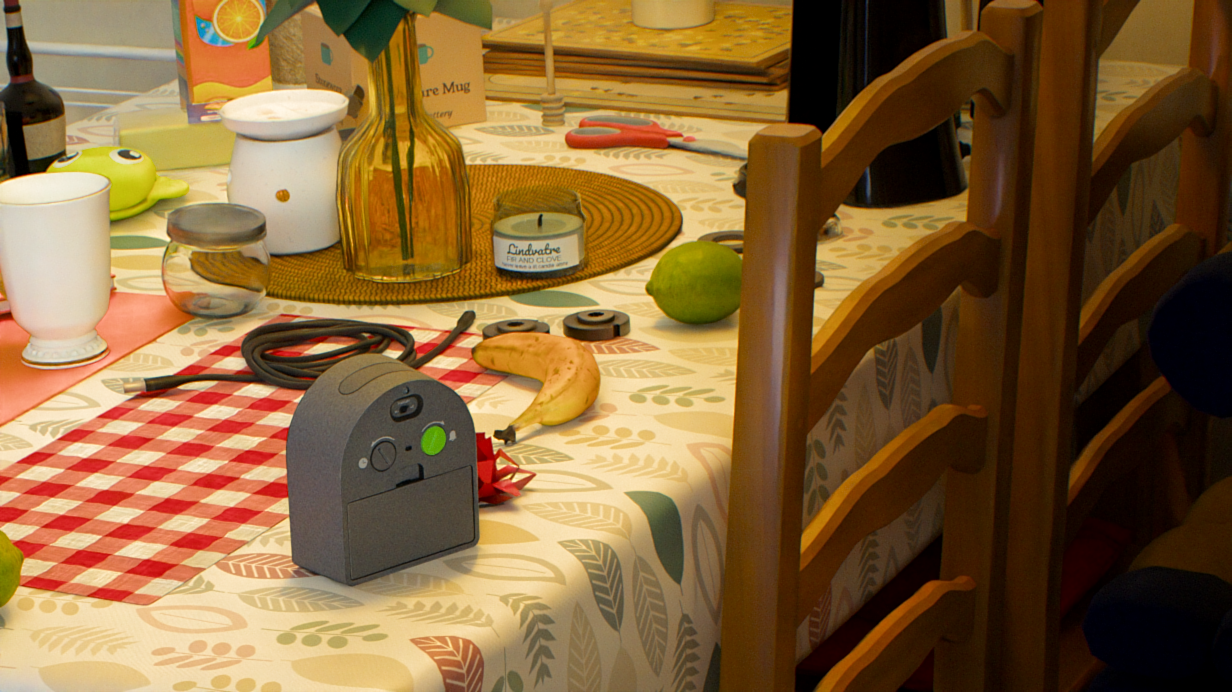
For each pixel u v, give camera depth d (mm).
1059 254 2276
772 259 1870
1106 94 2801
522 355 2168
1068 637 2586
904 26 2476
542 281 2377
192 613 1855
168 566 1923
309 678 1731
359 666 1740
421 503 1880
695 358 2203
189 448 2112
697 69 2897
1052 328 2300
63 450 2128
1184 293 1950
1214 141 2555
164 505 2018
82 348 2289
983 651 2307
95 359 2291
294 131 2438
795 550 1958
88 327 2283
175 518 1996
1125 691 2072
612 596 1910
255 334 2300
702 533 2011
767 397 1905
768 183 1853
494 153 2749
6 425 2187
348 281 2415
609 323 2261
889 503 2070
